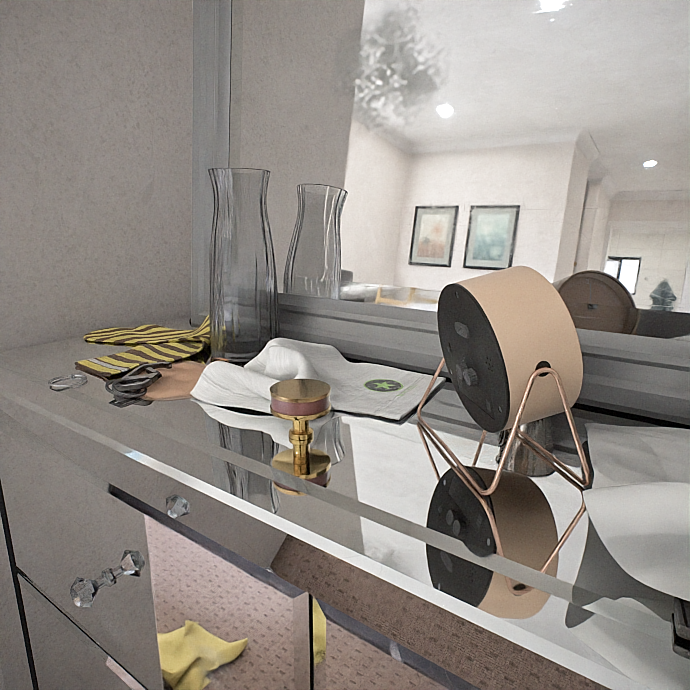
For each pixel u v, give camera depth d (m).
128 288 0.759
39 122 0.628
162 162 0.774
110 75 0.691
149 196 0.765
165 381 0.485
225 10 0.620
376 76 0.511
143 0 0.712
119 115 0.709
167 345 0.605
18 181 0.619
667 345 0.389
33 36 0.609
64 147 0.656
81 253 0.694
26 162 0.623
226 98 0.637
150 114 0.747
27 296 0.647
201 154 0.661
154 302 0.799
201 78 0.645
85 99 0.669
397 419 0.392
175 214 0.806
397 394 0.441
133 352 0.569
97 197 0.701
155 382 0.482
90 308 0.716
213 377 0.442
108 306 0.738
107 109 0.694
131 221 0.747
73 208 0.677
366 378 0.485
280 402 0.343
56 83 0.637
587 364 0.420
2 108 0.594
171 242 0.808
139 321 0.782
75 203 0.678
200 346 0.603
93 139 0.685
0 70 0.587
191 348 0.594
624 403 0.401
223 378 0.438
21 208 0.626
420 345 0.507
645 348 0.396
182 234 0.823
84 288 0.705
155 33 0.734
